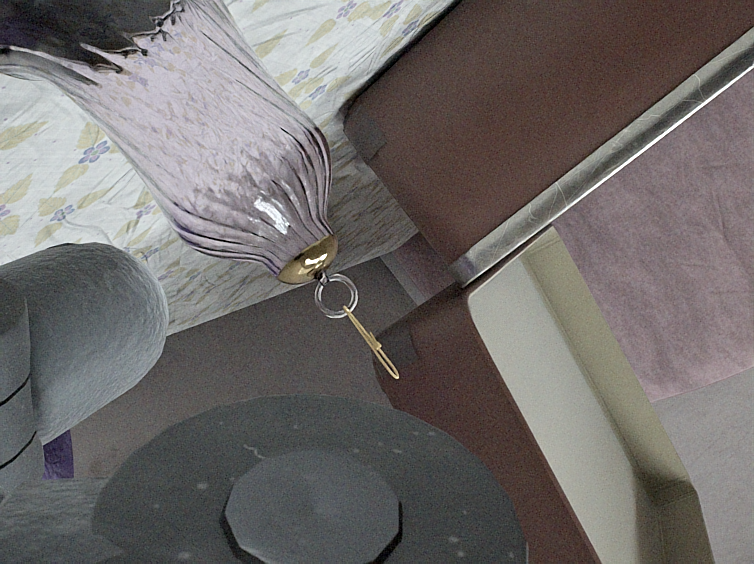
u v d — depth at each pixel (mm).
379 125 379
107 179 281
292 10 263
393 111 376
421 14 351
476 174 367
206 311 619
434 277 1172
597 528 651
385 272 1251
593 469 751
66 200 274
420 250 1172
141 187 312
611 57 341
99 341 94
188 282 502
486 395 381
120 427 588
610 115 345
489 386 380
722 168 1011
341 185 544
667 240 1049
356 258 952
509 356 669
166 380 664
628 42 338
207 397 692
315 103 362
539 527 382
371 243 924
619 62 340
